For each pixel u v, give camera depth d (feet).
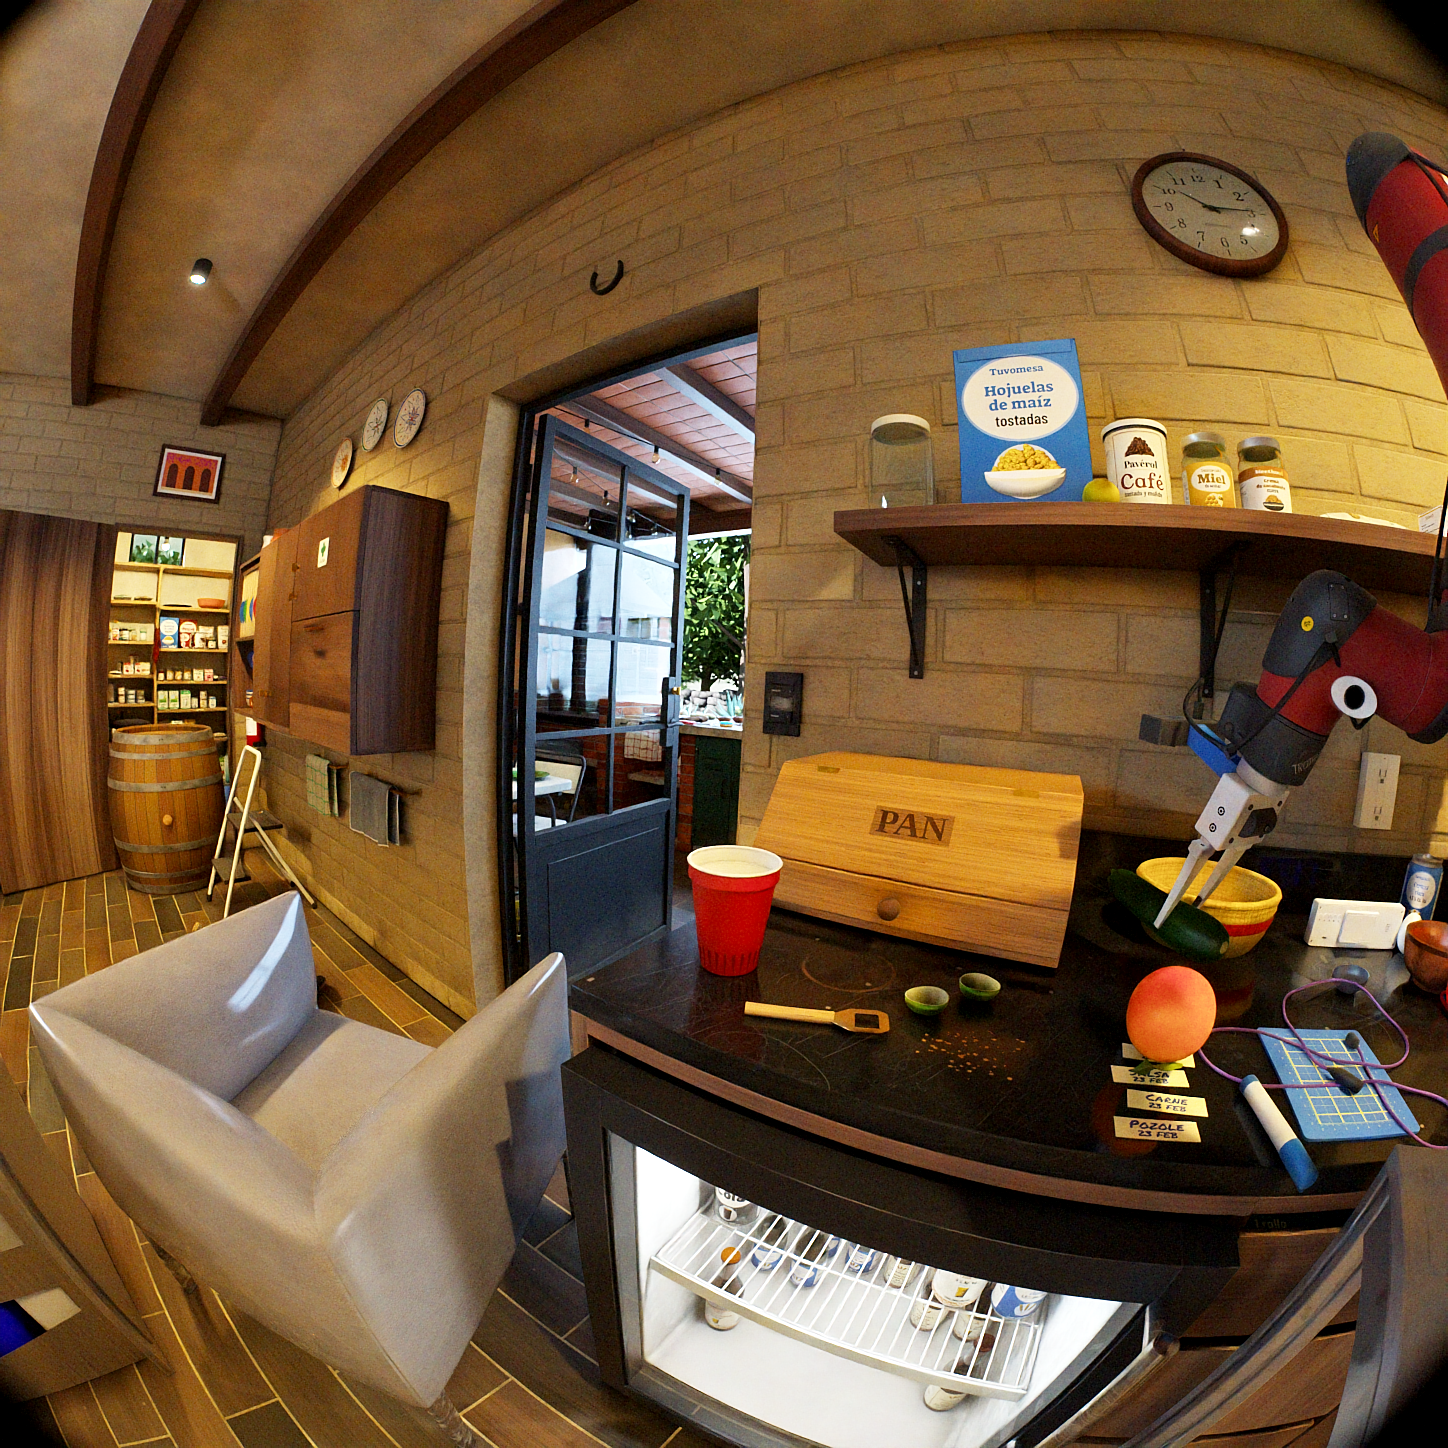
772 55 2.841
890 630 3.127
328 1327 0.969
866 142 2.894
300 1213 1.042
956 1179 1.087
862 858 2.175
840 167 3.037
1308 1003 1.142
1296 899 1.842
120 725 9.991
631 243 4.114
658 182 3.936
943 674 2.975
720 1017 1.556
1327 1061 0.832
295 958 3.070
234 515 9.121
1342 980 1.104
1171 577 2.282
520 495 5.591
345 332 6.966
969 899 1.898
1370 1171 0.428
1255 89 1.103
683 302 3.820
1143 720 1.552
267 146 2.885
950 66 2.404
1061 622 2.617
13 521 4.659
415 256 5.501
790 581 3.452
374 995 5.861
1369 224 0.377
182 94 1.633
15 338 3.365
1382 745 1.614
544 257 4.754
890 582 3.113
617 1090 1.435
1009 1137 0.978
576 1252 2.891
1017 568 2.727
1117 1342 0.612
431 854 5.822
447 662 5.487
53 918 4.865
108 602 6.943
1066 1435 0.459
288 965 2.958
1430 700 0.698
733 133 3.502
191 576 13.516
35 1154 1.058
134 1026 1.697
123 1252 1.356
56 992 1.431
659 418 9.903
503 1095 2.195
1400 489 1.418
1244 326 1.826
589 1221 1.535
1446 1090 0.433
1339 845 1.758
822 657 3.357
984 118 2.394
